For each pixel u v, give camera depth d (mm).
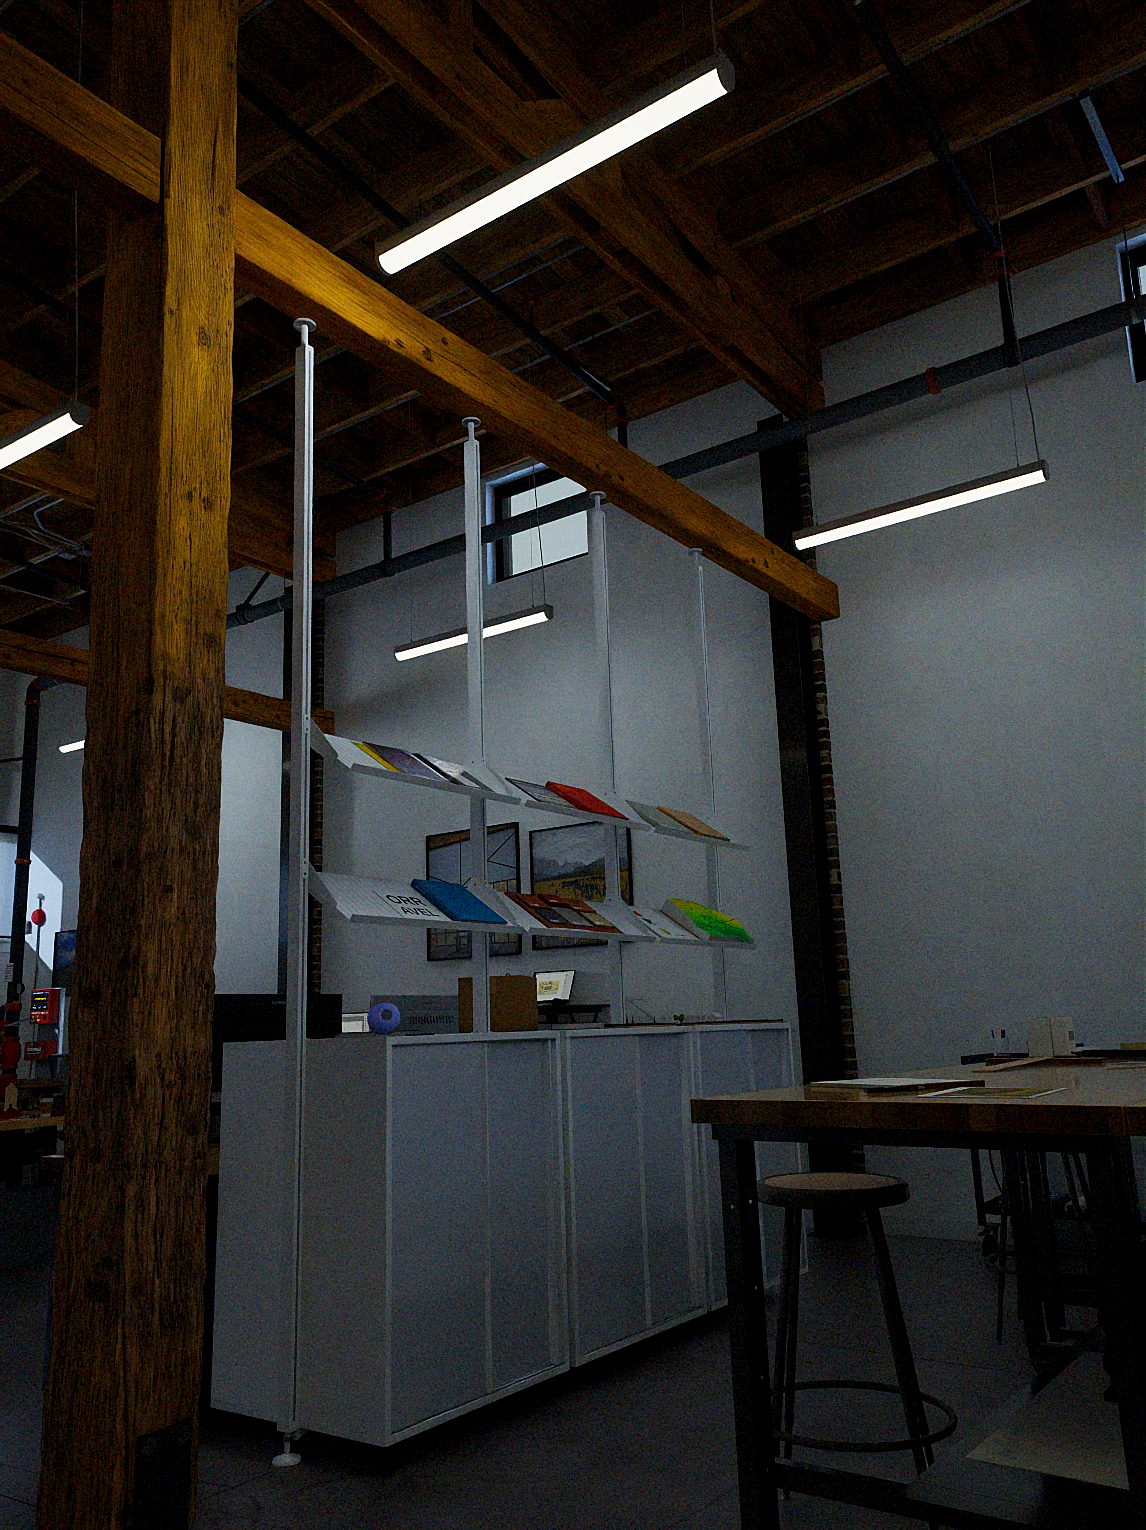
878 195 6539
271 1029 4137
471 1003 4409
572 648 8254
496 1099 3711
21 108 3109
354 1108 3370
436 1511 2920
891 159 6060
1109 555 6251
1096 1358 2760
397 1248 3268
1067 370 6524
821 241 6880
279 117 5499
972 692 6563
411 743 9035
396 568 8631
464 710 8765
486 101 4830
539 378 8101
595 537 5285
